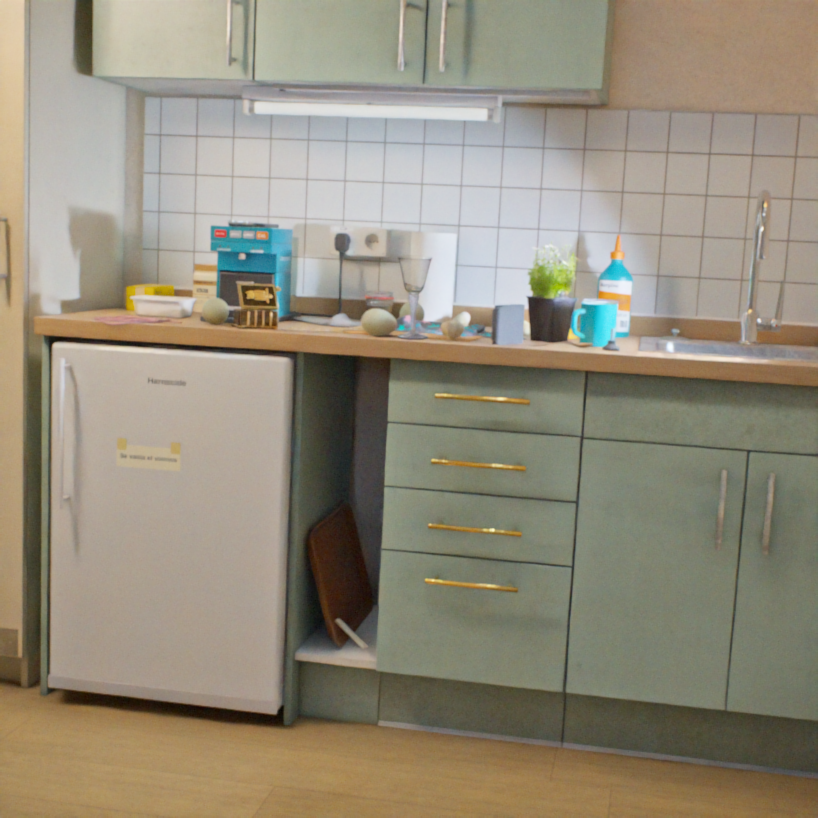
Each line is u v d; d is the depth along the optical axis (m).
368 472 3.368
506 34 2.830
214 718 2.923
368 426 3.350
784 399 2.591
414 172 3.225
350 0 2.886
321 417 2.965
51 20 2.919
